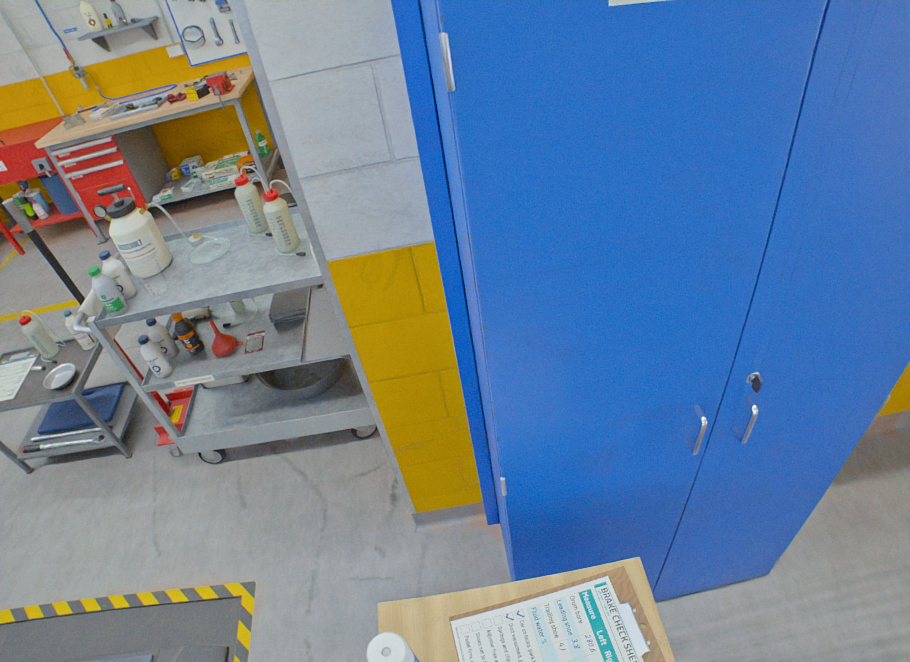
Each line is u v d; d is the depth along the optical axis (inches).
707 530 52.93
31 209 162.50
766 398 38.76
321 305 63.56
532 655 34.35
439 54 23.10
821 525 69.82
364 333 53.14
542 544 49.57
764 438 42.52
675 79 22.23
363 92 37.87
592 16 20.18
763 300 31.85
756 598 64.42
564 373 33.99
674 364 34.75
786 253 29.54
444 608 37.69
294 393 86.75
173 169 173.31
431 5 22.21
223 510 84.79
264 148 169.91
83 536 83.53
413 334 54.02
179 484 89.54
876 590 62.49
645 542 52.53
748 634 61.46
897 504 70.04
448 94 22.63
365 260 47.58
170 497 87.71
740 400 38.47
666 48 21.28
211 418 88.50
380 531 79.25
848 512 70.45
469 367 55.48
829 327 34.33
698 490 46.75
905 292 32.97
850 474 74.56
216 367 78.93
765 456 44.54
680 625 63.68
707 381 36.40
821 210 27.74
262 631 69.61
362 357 55.22
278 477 88.50
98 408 97.47
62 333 128.21
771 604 63.54
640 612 35.44
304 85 36.91
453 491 73.80
